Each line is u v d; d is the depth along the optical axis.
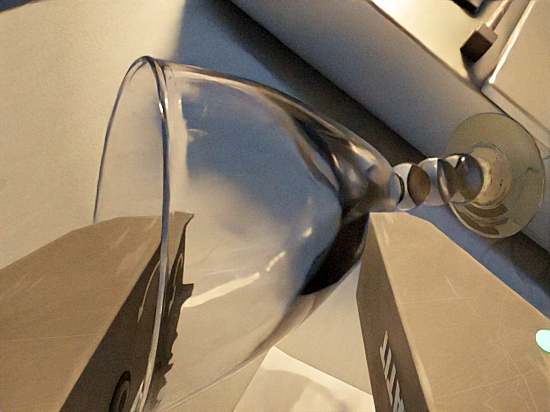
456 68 0.234
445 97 0.247
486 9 0.298
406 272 0.071
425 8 0.250
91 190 0.176
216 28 0.263
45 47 0.195
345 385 0.193
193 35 0.250
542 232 0.300
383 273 0.072
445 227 0.285
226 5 0.278
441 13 0.258
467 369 0.052
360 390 0.196
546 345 0.060
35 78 0.186
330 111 0.282
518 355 0.057
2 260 0.146
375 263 0.079
